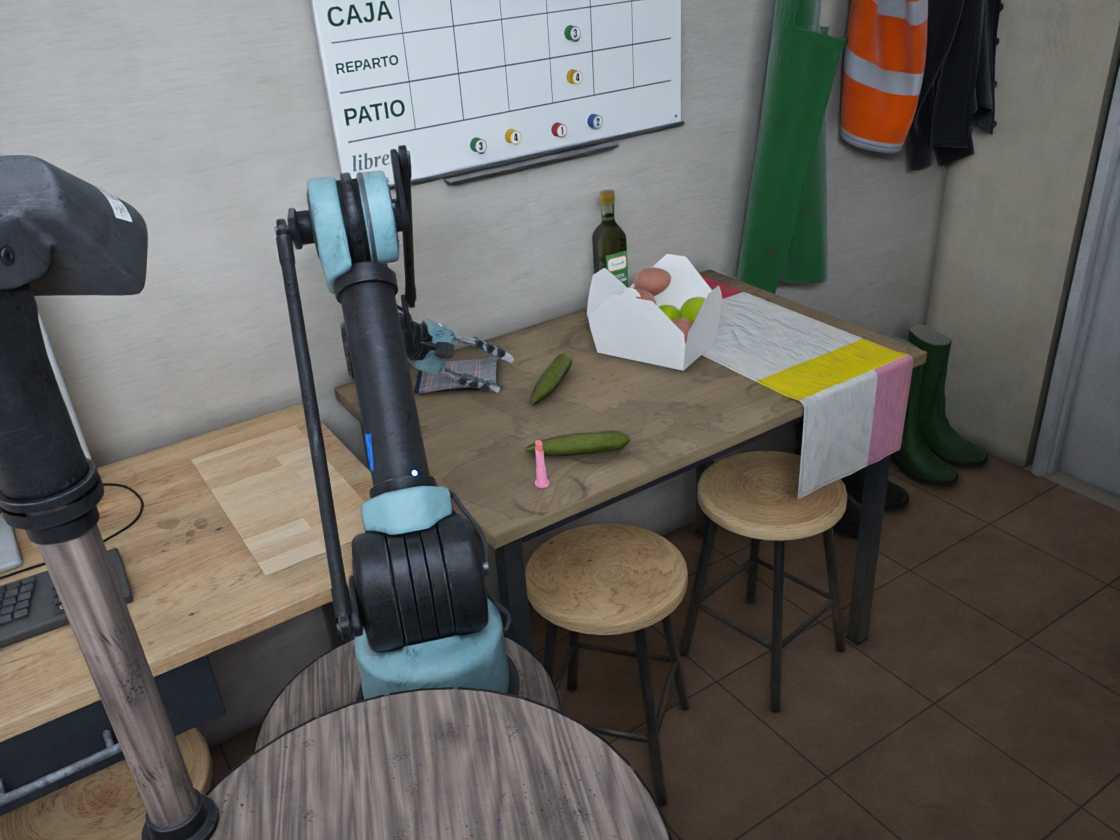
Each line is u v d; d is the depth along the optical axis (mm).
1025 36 2415
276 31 1588
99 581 550
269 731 1115
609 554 1834
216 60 1554
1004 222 2626
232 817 672
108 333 1625
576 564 1813
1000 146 2565
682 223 2245
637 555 1825
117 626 567
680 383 1811
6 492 506
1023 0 2390
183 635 1278
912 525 2616
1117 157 2338
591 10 1884
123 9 1456
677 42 2026
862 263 2672
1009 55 2465
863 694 2090
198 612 1319
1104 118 2343
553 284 2105
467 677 999
